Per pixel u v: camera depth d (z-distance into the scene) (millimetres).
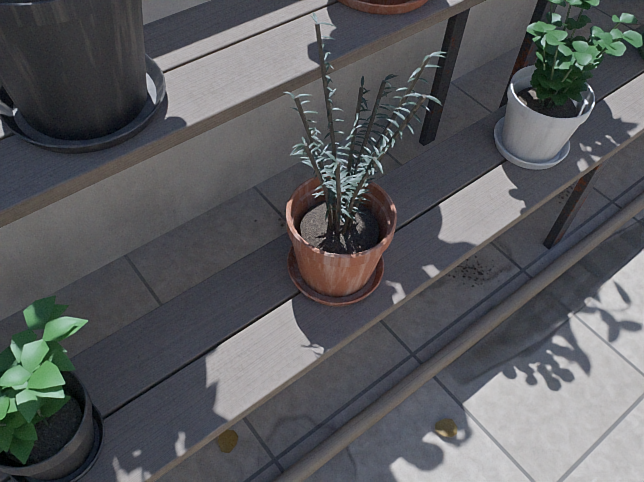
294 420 1090
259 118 1273
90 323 1185
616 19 911
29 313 609
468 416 1112
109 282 1243
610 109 1189
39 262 1143
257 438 1067
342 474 1038
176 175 1226
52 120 638
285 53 788
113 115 657
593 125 1158
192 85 741
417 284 919
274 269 922
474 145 1108
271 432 1075
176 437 763
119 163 668
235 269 919
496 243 1356
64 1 519
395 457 1060
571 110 1030
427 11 863
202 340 845
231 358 831
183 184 1257
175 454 750
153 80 733
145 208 1232
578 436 1100
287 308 883
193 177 1263
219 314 871
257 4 851
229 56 778
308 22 832
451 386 1145
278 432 1076
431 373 1130
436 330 1216
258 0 857
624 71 1264
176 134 695
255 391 804
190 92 733
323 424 1089
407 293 909
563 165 1089
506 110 1061
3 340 1154
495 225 997
